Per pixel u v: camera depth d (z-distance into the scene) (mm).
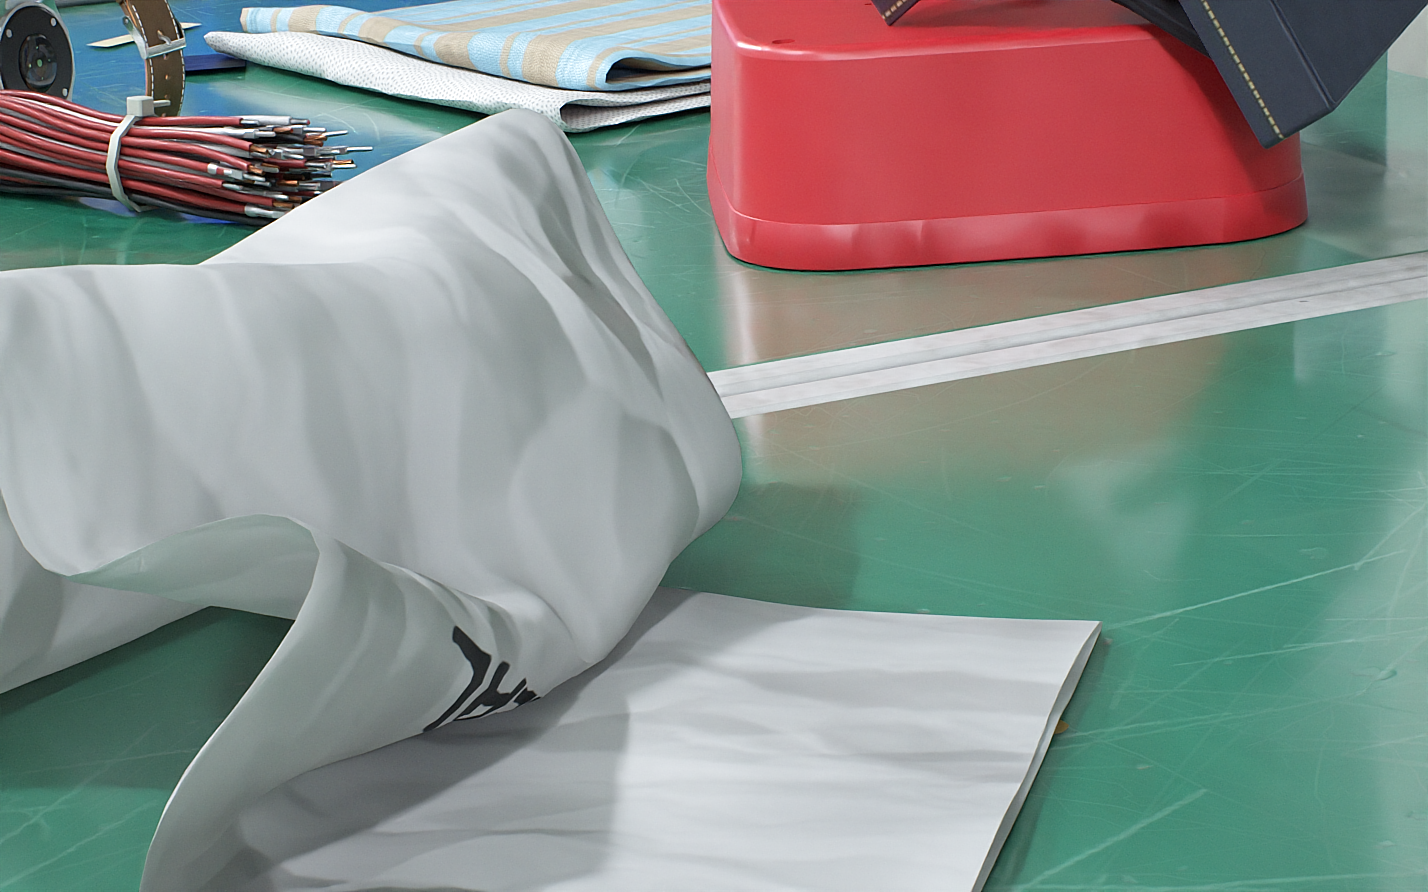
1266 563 411
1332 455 454
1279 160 586
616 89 728
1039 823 335
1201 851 326
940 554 422
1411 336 514
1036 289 558
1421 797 337
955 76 573
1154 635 388
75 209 672
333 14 821
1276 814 334
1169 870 322
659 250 605
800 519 440
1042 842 331
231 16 927
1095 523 431
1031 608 400
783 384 511
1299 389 488
